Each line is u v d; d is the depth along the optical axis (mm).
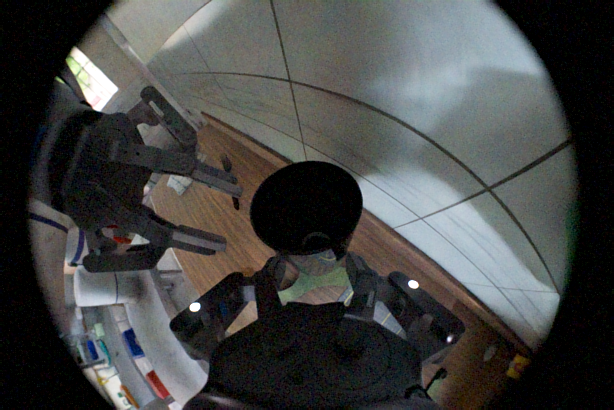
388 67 59
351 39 56
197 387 233
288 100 147
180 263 324
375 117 99
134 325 325
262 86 148
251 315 266
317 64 86
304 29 63
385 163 133
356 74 77
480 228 86
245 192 361
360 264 103
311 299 265
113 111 666
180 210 379
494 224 69
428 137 78
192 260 323
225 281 81
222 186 89
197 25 83
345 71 80
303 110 148
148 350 283
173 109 64
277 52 92
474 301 152
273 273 101
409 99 67
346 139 145
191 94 353
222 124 383
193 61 165
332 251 76
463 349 149
